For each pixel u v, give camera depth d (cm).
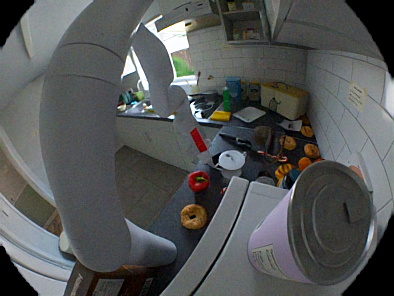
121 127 192.3
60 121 5.8
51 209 123.5
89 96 7.1
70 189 6.7
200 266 9.7
